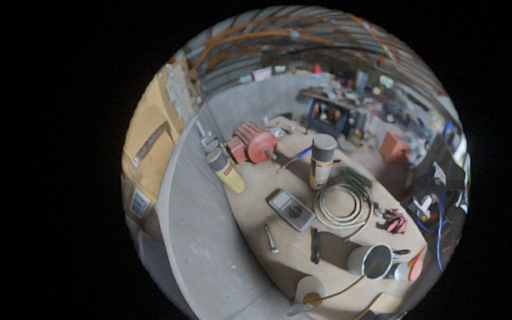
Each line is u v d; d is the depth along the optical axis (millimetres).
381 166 1531
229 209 377
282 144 582
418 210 168
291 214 331
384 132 2178
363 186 397
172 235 67
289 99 1929
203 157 354
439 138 457
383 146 1564
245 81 2851
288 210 343
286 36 2648
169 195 98
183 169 175
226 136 1685
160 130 111
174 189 118
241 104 1459
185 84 214
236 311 53
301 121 2416
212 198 283
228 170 328
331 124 1833
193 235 116
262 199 406
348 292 189
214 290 64
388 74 3102
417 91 1939
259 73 1195
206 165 357
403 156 1334
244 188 434
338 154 515
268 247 306
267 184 443
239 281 134
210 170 382
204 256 108
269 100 1715
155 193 85
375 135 2058
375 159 1625
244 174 482
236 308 60
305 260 278
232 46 1397
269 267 267
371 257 245
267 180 454
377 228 304
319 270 255
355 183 418
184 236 92
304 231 333
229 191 434
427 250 147
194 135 313
